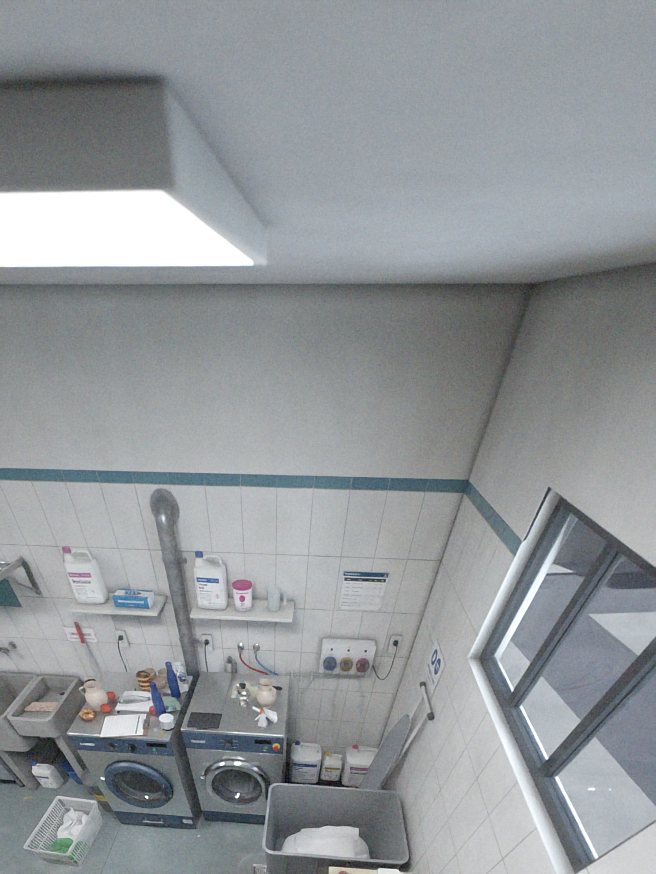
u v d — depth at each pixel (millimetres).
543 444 1238
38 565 2336
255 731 2351
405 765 2490
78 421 1785
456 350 1512
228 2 158
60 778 3445
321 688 2880
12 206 277
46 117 219
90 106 215
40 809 3317
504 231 566
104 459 1890
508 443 1466
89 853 3045
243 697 2394
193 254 481
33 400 1741
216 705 2509
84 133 221
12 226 338
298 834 2576
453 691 1808
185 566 2262
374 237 610
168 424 1765
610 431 958
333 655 2549
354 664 2589
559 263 885
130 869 2957
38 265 580
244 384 1640
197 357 1590
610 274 999
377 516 1978
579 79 208
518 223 519
